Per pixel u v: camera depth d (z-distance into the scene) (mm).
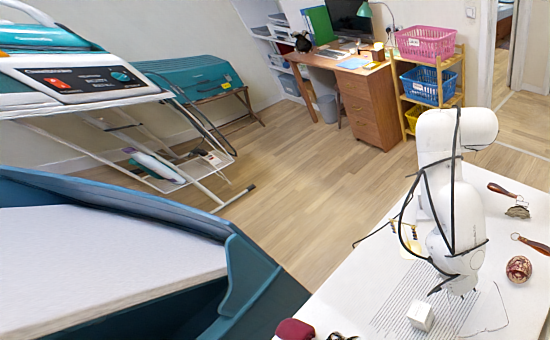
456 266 457
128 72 1175
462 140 542
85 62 1108
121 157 2142
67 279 708
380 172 2138
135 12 2000
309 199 1902
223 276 878
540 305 683
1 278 706
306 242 1635
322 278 1466
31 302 641
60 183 954
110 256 809
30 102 1070
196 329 1162
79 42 1127
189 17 2179
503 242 825
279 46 2652
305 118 2726
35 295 659
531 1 2502
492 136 556
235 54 2482
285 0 2009
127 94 1190
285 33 2303
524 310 673
